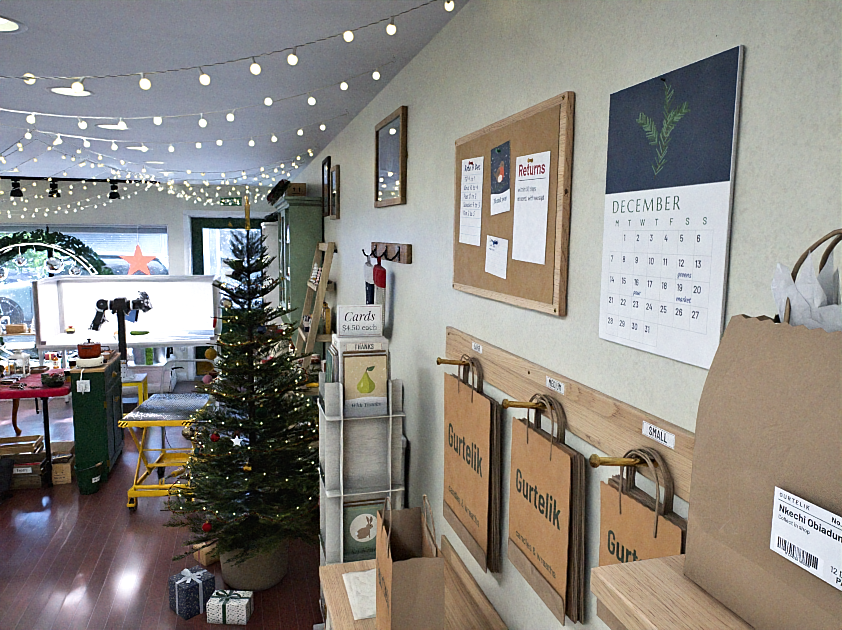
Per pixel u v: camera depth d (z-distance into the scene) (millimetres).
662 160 869
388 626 1291
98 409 4578
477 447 1477
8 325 7042
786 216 685
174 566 3489
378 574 1439
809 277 478
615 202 980
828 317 461
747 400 497
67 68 2298
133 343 6176
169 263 7665
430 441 2021
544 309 1196
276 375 3262
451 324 1792
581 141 1091
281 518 3291
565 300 1146
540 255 1201
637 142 923
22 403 6764
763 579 484
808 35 654
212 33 1878
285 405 3433
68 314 6728
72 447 4885
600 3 1025
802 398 454
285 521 2971
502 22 1403
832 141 630
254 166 5553
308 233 4428
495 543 1448
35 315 5925
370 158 2841
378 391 1891
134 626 2953
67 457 4640
